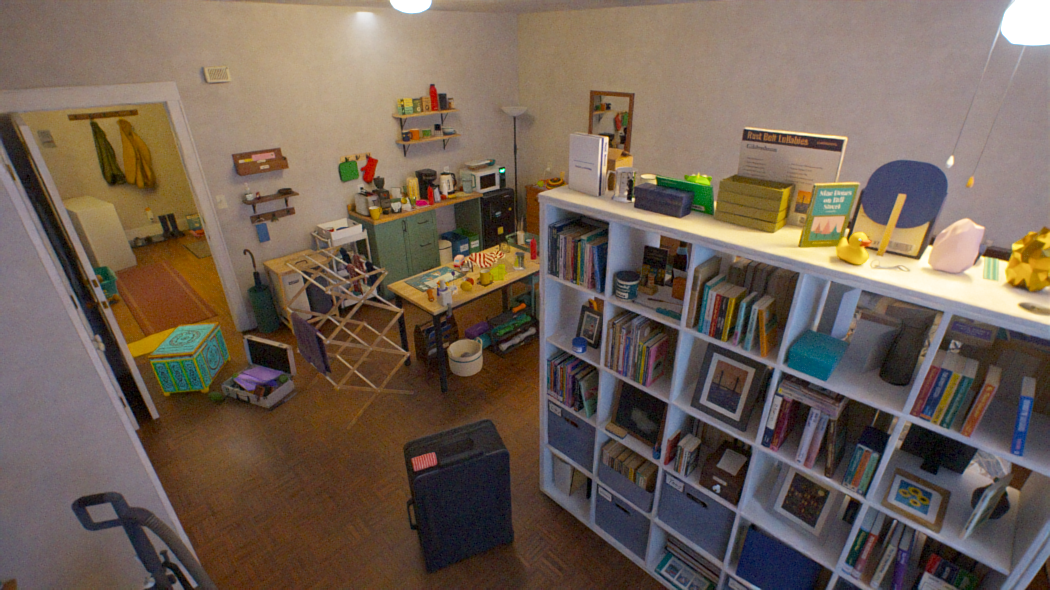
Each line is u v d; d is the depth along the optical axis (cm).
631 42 487.7
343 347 394.5
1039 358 134.0
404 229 495.9
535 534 269.3
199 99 384.5
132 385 390.9
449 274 394.7
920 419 138.6
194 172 395.7
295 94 432.3
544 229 218.4
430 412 359.1
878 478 151.8
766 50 407.3
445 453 231.1
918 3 334.2
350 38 450.6
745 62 421.4
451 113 552.9
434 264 538.5
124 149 635.5
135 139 643.3
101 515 206.4
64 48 324.3
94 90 339.3
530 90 599.2
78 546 203.9
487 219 570.6
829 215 149.9
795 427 186.2
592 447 249.1
